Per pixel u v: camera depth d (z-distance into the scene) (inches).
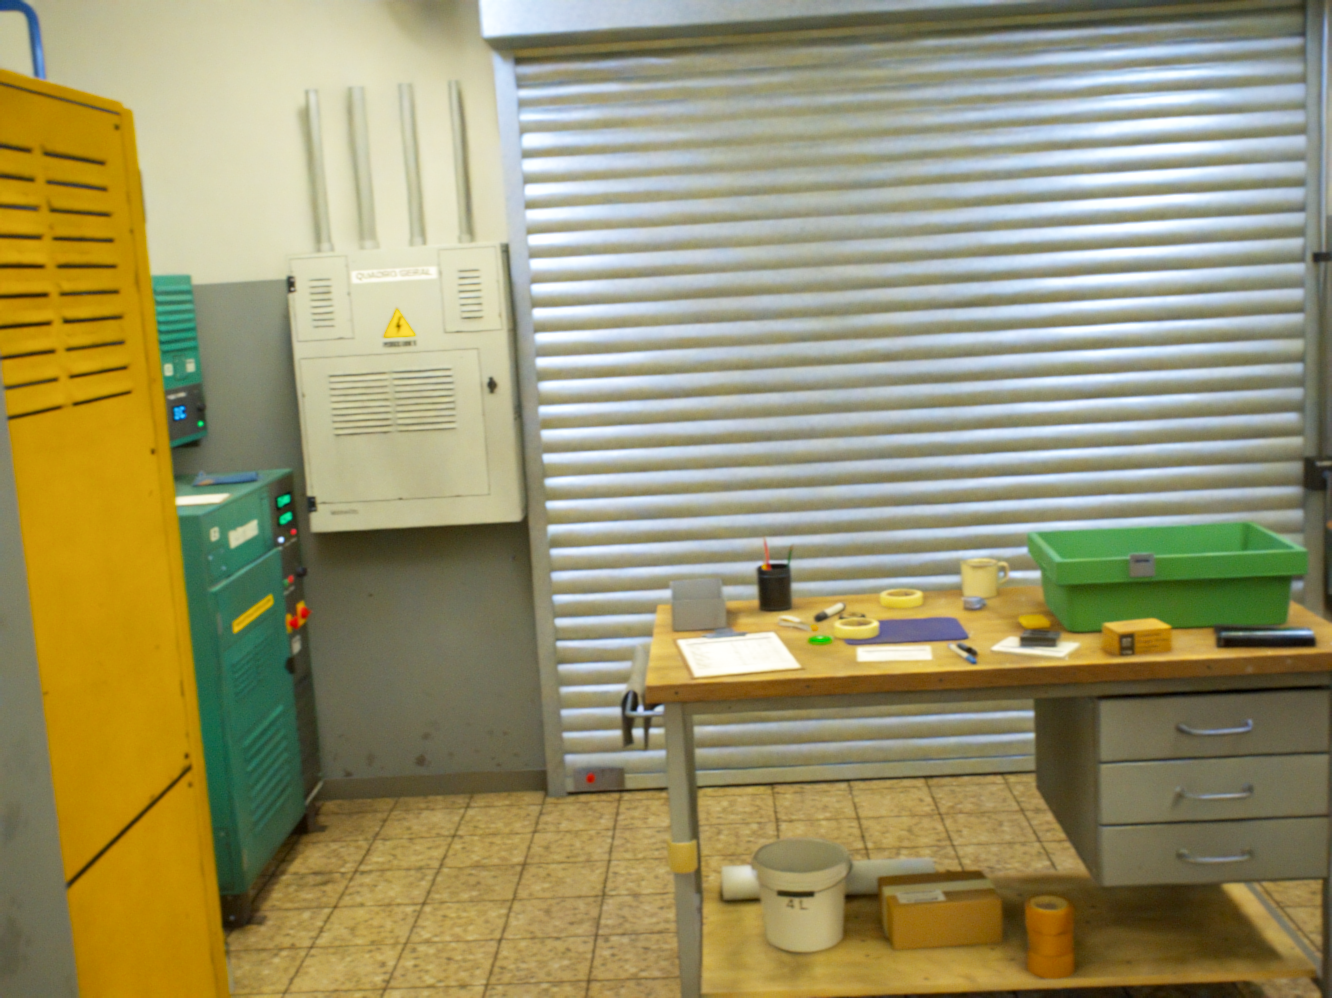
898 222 183.46
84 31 185.81
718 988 123.63
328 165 187.28
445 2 183.81
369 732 198.31
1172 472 187.12
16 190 50.75
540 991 142.62
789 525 189.60
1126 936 128.49
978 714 192.80
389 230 188.24
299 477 193.42
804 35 180.70
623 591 192.19
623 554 190.90
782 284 185.08
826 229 183.88
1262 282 183.11
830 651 122.08
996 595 137.95
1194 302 183.73
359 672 197.11
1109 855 117.60
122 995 55.82
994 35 179.75
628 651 192.80
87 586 54.69
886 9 170.80
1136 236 182.74
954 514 188.68
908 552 190.18
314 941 156.57
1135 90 180.31
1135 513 188.01
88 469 55.32
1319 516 186.56
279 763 171.26
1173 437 186.37
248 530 167.29
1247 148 180.73
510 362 182.71
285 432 192.59
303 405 183.01
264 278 189.69
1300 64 179.12
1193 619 122.08
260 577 168.52
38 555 50.92
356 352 181.82
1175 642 118.49
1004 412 186.54
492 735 197.79
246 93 186.28
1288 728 115.57
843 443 187.91
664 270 185.41
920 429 187.35
